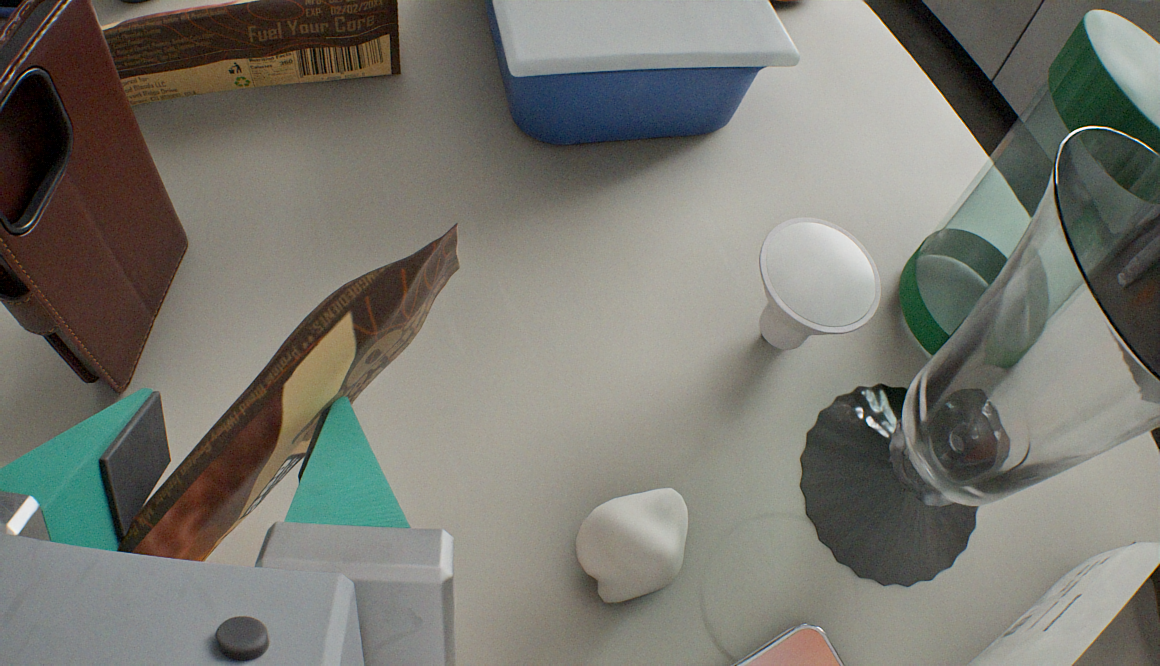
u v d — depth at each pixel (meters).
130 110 0.244
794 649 0.267
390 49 0.366
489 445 0.300
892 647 0.278
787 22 0.442
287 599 0.083
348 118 0.366
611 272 0.342
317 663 0.074
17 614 0.069
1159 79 0.205
